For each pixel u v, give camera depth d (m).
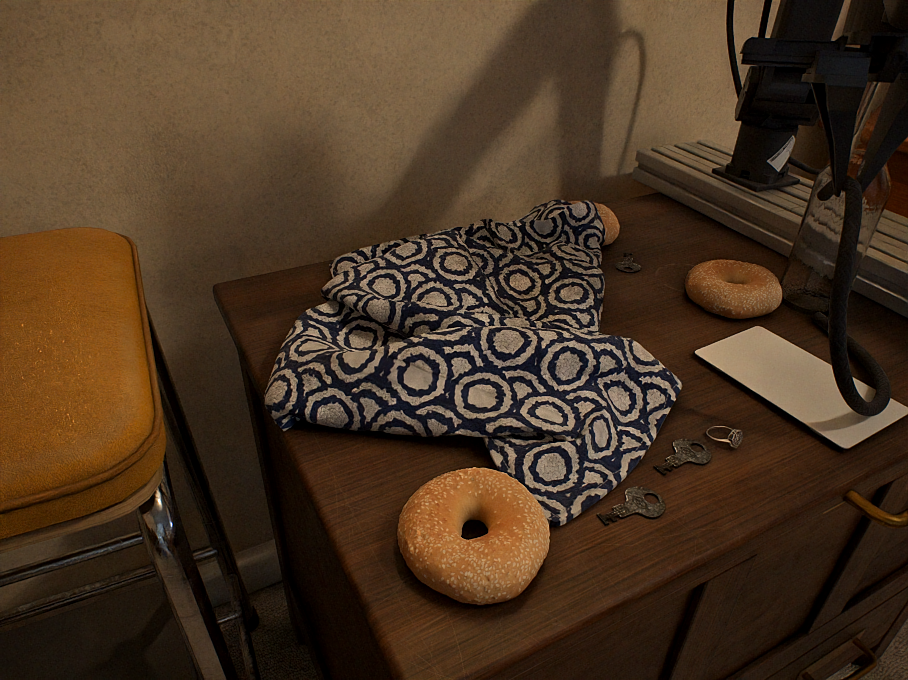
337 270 0.626
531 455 0.417
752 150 0.743
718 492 0.416
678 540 0.384
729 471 0.432
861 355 0.533
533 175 0.855
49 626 0.660
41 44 0.545
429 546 0.347
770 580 0.546
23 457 0.312
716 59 0.902
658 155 0.849
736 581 0.488
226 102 0.635
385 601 0.347
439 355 0.450
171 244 0.679
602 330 0.572
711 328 0.578
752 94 0.705
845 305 0.405
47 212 0.610
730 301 0.580
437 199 0.804
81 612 0.673
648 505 0.404
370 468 0.428
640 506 0.403
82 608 0.677
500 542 0.347
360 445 0.446
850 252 0.407
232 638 0.925
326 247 0.765
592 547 0.379
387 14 0.665
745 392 0.503
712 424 0.471
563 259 0.609
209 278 0.717
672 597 0.444
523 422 0.430
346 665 0.596
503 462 0.417
